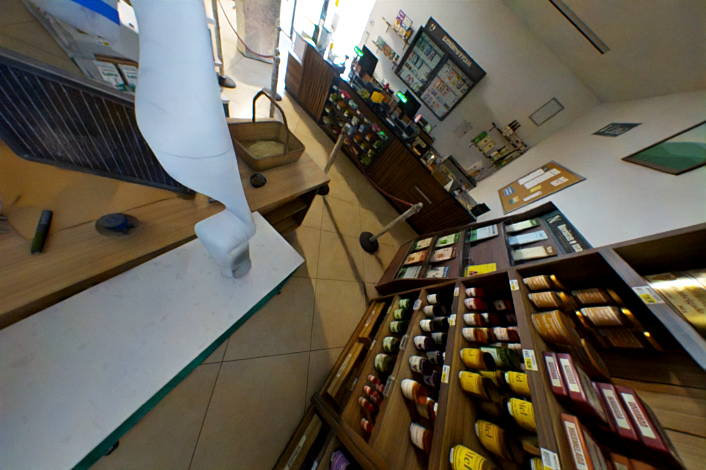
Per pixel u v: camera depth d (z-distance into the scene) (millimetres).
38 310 415
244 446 921
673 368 504
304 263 1621
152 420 816
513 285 741
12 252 386
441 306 1171
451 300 1136
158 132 178
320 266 1693
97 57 1140
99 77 1240
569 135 2294
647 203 939
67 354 349
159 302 453
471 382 607
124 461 732
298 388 1155
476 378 604
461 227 1841
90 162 471
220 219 347
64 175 492
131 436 769
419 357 854
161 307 450
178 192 625
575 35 1849
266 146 919
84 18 229
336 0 3535
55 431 306
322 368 1283
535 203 1664
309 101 2836
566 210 1317
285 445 999
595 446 383
